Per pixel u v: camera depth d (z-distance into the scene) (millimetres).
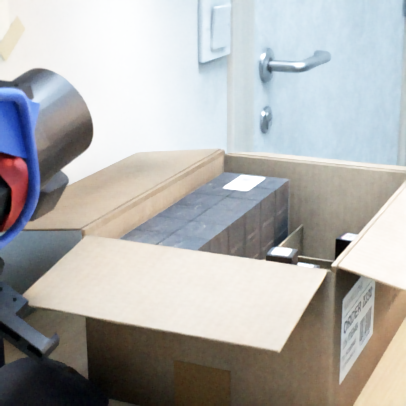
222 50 1290
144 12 1106
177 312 647
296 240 977
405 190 858
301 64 1436
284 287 666
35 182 542
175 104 1205
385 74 2089
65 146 572
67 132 571
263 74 1444
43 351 601
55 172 580
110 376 788
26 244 952
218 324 630
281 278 677
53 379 739
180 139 1229
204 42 1237
